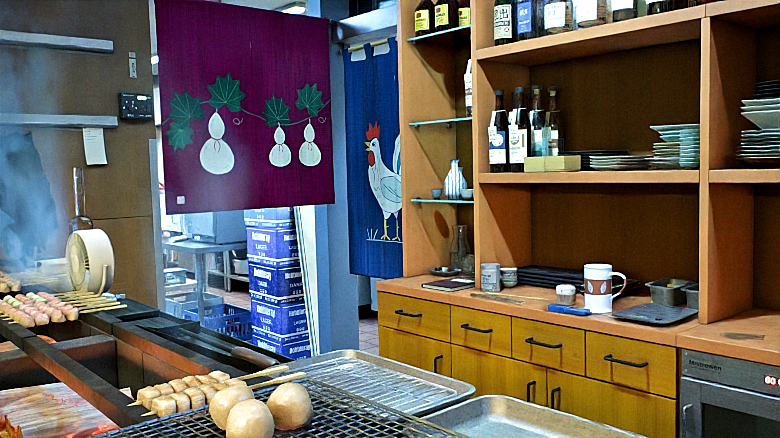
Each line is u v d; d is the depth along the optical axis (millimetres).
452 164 2725
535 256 2700
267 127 3367
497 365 2287
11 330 1009
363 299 5975
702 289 1892
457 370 2434
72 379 778
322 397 743
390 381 857
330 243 3686
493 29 2513
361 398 661
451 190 2705
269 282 4385
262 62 3332
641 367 1886
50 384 938
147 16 2992
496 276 2441
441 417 685
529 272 2545
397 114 3341
